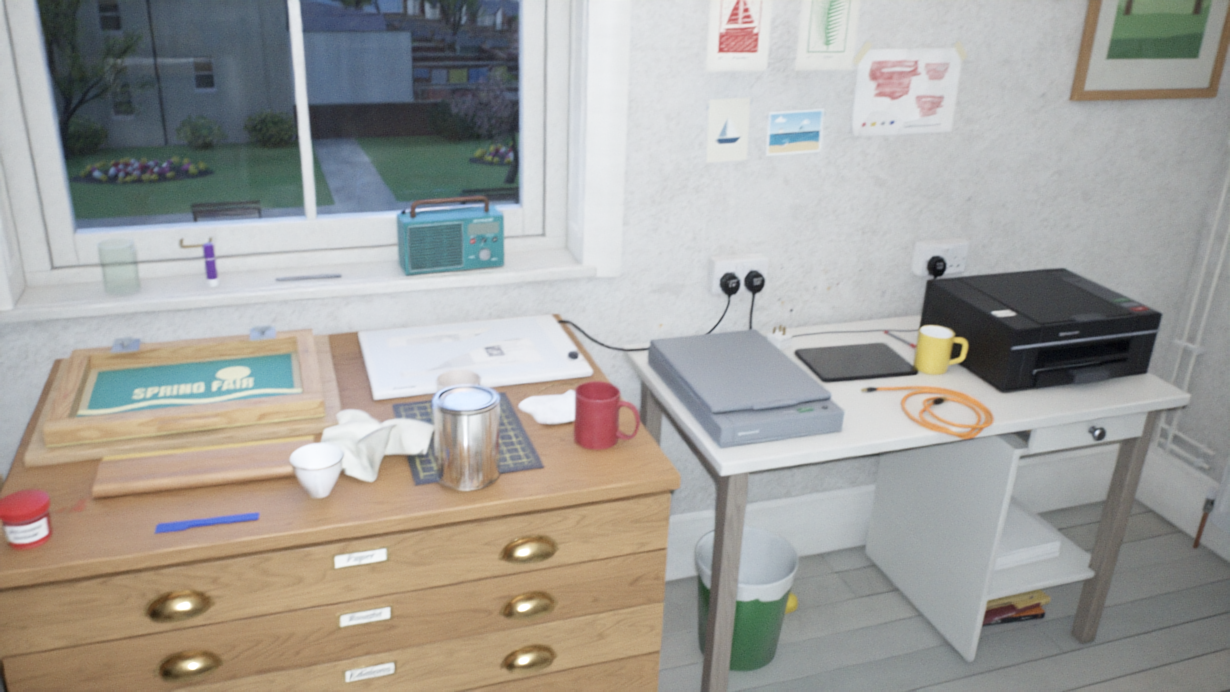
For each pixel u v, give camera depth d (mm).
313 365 1944
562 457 1763
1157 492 3229
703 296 2531
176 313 2130
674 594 2770
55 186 2087
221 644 1575
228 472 1634
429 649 1708
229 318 2171
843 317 2696
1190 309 3036
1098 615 2602
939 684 2475
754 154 2424
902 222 2639
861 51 2407
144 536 1500
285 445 1717
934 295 2502
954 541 2542
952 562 2558
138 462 1646
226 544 1499
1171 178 2883
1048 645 2621
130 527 1520
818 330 2612
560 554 1719
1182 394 2329
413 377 2000
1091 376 2313
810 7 2229
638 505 1732
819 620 2687
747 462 1978
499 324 2268
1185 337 3067
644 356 2421
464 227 2269
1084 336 2310
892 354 2456
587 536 1723
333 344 2175
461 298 2325
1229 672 2543
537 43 2295
